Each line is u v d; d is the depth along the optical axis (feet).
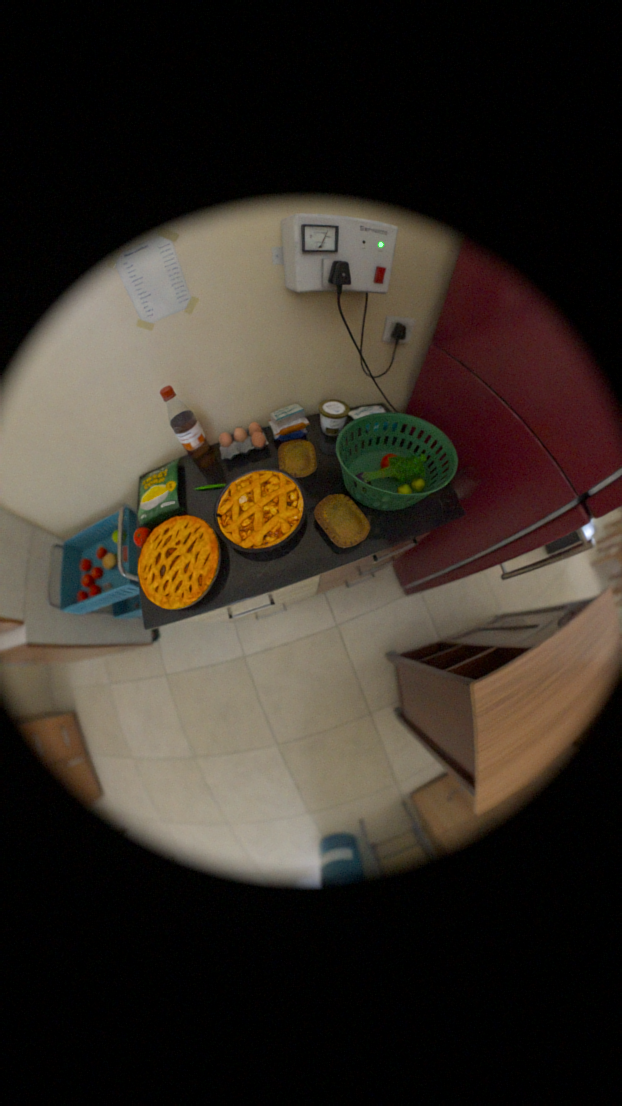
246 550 1.579
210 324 1.100
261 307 1.106
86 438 1.366
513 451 1.249
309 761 3.083
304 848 2.111
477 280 0.696
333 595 4.316
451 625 3.962
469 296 0.849
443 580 2.784
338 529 1.620
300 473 1.837
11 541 1.281
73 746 2.347
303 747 3.207
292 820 2.480
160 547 1.590
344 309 1.256
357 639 3.985
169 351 1.152
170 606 1.417
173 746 3.102
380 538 1.725
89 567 2.155
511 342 0.813
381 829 2.253
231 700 3.574
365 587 4.352
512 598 4.046
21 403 0.712
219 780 2.856
